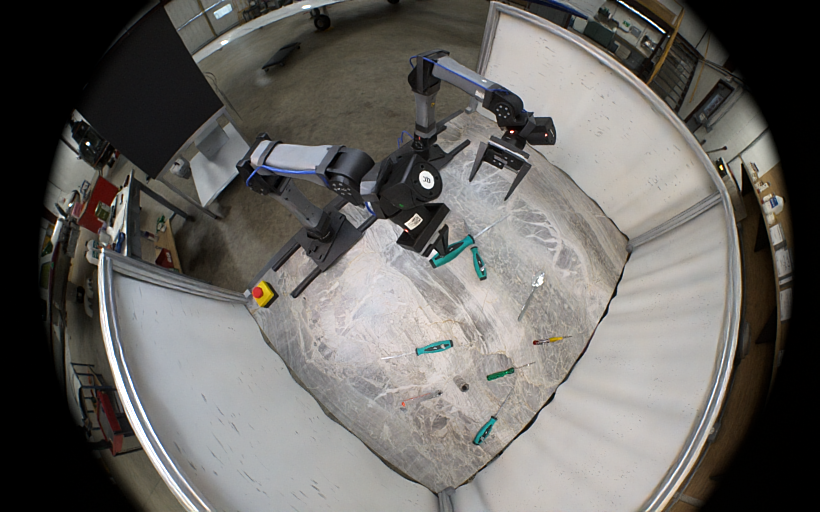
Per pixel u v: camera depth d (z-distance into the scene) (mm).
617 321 619
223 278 1495
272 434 366
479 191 856
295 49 2645
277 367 623
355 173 305
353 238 771
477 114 988
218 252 1555
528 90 700
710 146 861
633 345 469
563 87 576
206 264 1525
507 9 413
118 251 578
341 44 2561
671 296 413
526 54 568
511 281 763
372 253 785
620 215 783
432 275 767
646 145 469
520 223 822
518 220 826
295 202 512
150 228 1643
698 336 239
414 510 405
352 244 793
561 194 867
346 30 2815
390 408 647
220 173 1524
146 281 295
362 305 738
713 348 174
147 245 1578
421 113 616
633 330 507
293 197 499
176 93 603
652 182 537
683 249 433
